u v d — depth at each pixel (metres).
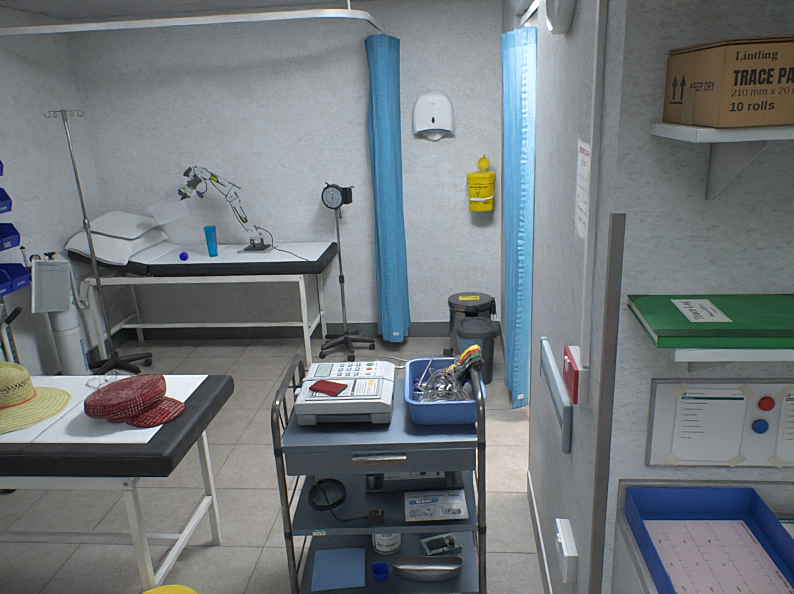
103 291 4.413
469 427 1.922
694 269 1.170
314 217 4.484
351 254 4.545
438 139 4.239
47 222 3.984
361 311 4.677
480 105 4.147
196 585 2.351
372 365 2.180
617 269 1.180
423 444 1.855
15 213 3.701
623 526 1.285
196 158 4.426
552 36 1.862
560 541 1.636
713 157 1.088
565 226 1.682
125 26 3.253
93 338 4.456
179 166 4.455
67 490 2.986
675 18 1.043
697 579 1.126
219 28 4.141
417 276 4.553
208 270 4.051
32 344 3.827
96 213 4.519
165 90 4.298
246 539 2.586
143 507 2.829
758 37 0.829
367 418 1.950
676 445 1.268
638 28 1.052
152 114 4.357
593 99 1.235
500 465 3.017
